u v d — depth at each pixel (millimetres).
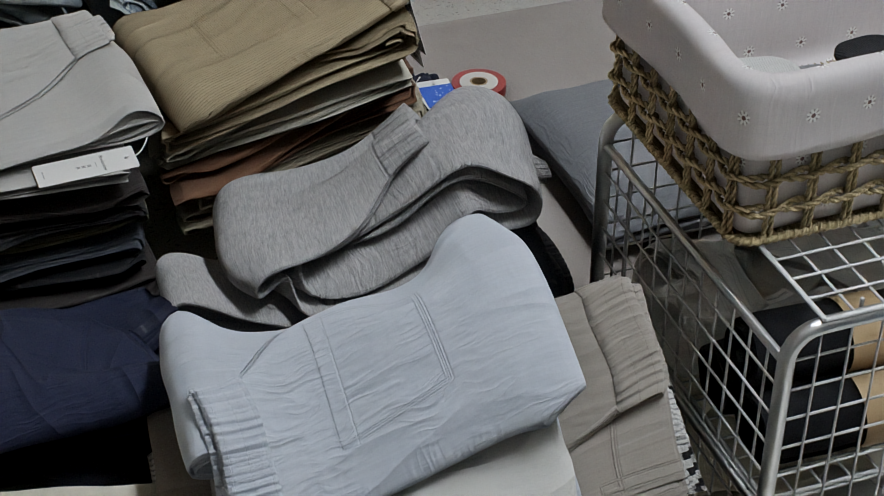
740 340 1533
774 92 1409
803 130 1438
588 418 1493
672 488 1466
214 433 1399
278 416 1429
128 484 1663
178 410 1435
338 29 1924
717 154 1504
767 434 1504
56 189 1802
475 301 1449
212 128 1929
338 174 1836
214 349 1474
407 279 1743
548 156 2291
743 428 1629
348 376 1450
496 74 2517
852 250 1883
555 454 1442
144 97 1852
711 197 1559
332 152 2032
